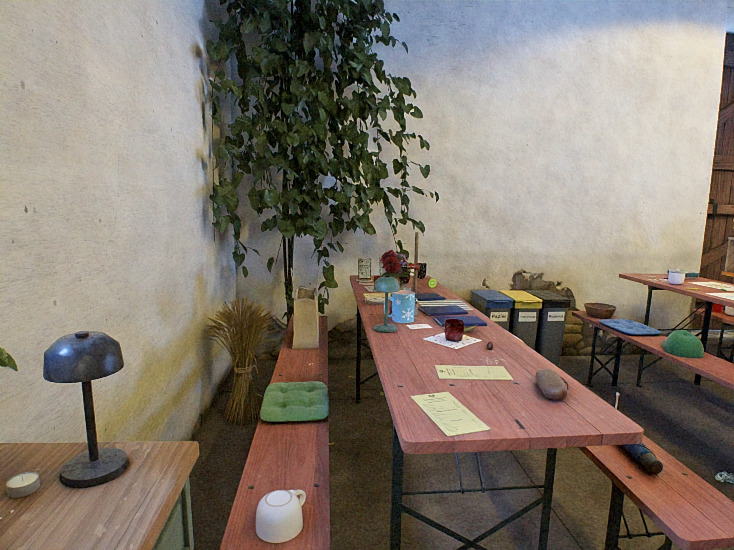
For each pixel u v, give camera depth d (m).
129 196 1.624
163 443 0.747
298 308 2.432
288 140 2.669
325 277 3.360
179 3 2.132
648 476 1.316
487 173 3.561
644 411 2.820
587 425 1.022
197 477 2.076
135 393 1.684
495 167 3.558
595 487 2.044
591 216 3.691
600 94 3.534
